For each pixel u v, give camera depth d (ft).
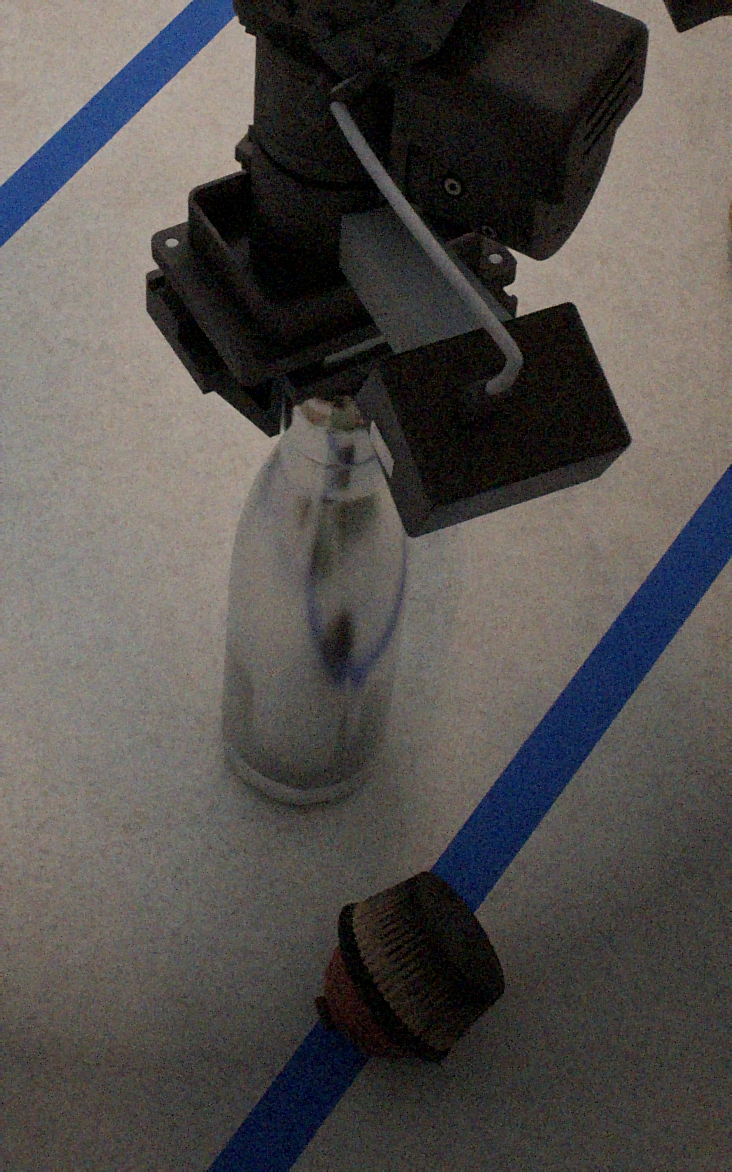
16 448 3.797
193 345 2.785
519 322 2.441
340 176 2.572
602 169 2.560
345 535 2.956
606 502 3.746
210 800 3.446
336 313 2.672
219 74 4.266
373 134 2.538
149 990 3.280
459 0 2.359
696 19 3.252
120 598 3.639
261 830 3.419
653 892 3.369
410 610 3.631
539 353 2.432
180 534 3.706
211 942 3.321
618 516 3.732
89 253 4.027
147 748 3.493
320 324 2.671
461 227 2.763
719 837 3.418
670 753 3.495
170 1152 3.152
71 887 3.367
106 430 3.818
